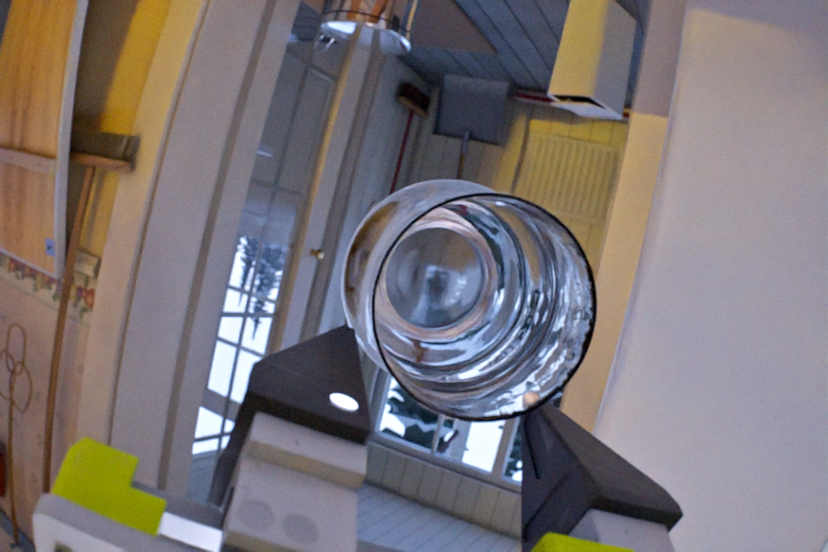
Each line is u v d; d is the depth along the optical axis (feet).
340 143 6.890
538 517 0.537
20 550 5.391
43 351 5.155
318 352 0.516
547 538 0.399
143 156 4.697
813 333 1.238
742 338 1.300
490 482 11.596
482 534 11.094
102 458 0.379
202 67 4.794
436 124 11.567
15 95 4.897
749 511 1.259
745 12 1.324
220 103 5.087
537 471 0.570
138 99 4.866
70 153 4.890
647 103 3.368
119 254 4.725
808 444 1.221
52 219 4.817
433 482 11.876
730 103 1.335
